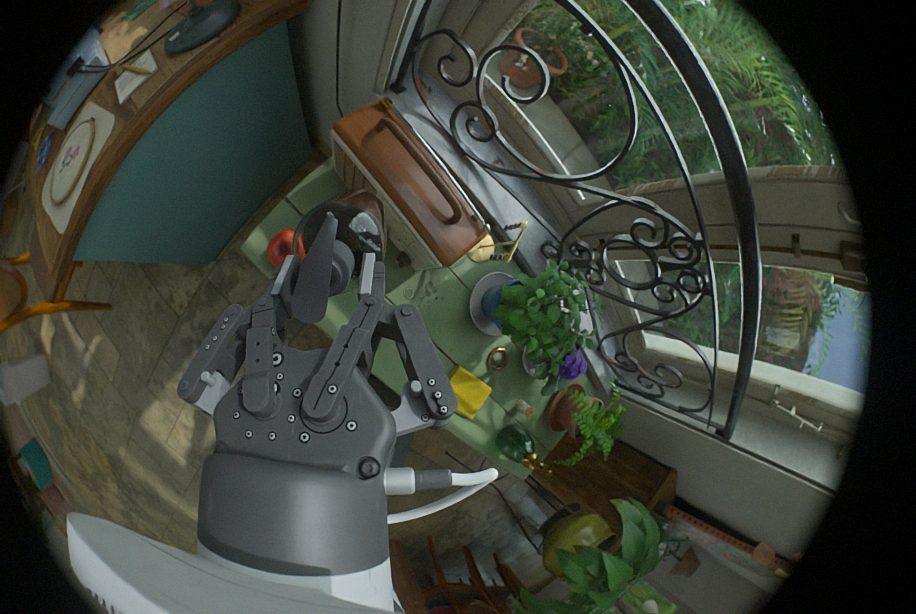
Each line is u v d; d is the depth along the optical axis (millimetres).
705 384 438
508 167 501
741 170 94
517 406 629
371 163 299
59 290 265
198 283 816
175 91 170
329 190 433
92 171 124
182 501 848
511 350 601
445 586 979
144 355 746
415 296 513
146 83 124
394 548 1207
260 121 451
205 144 354
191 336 832
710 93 71
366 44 283
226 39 162
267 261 419
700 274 237
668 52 74
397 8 186
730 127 77
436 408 98
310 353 109
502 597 1153
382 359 512
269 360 97
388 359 515
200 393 91
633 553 319
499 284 559
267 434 83
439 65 295
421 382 104
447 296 533
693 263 239
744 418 297
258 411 81
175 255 539
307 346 1001
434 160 312
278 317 129
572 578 337
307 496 55
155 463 784
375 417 94
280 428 85
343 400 97
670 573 1034
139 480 731
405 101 415
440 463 1280
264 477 53
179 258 569
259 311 117
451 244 347
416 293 513
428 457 1251
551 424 682
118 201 221
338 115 577
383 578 56
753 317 164
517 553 1764
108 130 116
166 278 756
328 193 433
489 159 486
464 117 455
